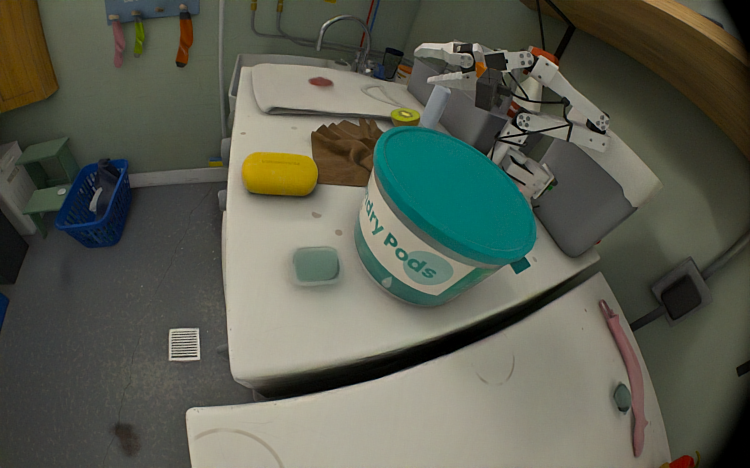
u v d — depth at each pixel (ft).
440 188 0.568
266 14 3.022
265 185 0.853
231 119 1.780
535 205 1.234
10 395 1.608
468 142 1.479
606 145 0.653
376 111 1.494
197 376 2.969
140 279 3.638
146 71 3.141
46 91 2.300
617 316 0.791
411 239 0.547
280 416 0.499
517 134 0.884
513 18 1.784
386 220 0.596
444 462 0.456
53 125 3.034
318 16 3.208
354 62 3.073
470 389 0.597
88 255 3.600
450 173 0.625
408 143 0.679
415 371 0.623
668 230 0.802
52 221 3.759
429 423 0.527
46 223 3.682
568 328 0.783
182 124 4.141
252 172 0.845
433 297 0.661
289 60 3.563
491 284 0.846
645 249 0.997
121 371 2.668
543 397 0.581
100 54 2.579
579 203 0.945
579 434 0.473
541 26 1.250
